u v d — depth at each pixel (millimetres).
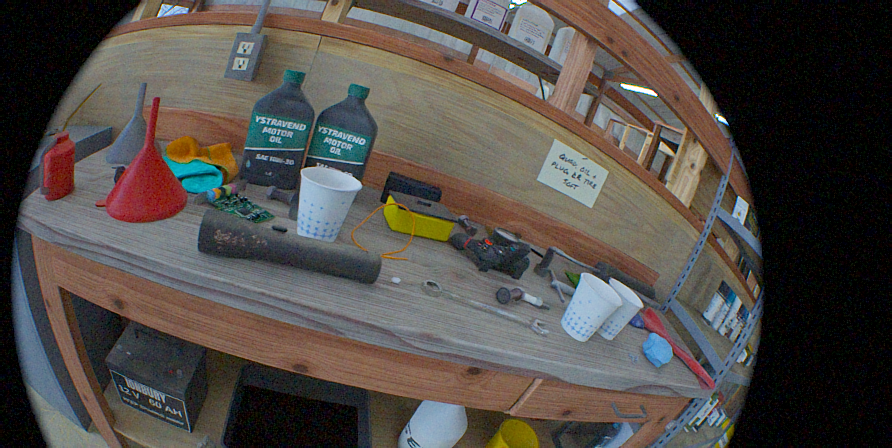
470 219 842
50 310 446
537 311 559
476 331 450
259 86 670
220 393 965
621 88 4681
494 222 846
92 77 547
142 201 392
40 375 604
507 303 545
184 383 733
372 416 1103
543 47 765
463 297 500
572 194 817
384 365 497
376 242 569
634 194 808
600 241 872
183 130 689
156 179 406
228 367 1059
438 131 744
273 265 424
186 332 464
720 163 673
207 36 577
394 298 452
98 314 856
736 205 710
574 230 855
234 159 676
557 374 464
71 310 479
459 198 812
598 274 820
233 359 1094
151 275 362
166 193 423
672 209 823
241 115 705
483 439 1151
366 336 414
